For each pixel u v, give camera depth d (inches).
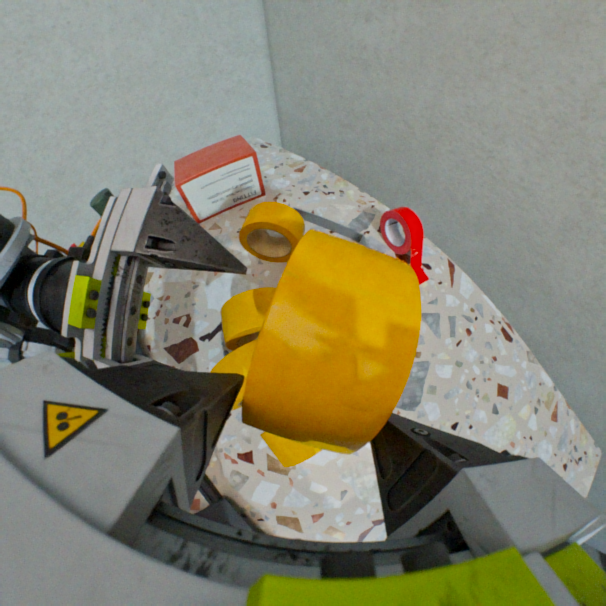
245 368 8.80
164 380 2.05
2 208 10.03
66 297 2.99
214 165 14.35
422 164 18.02
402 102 13.94
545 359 16.13
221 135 25.69
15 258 2.50
